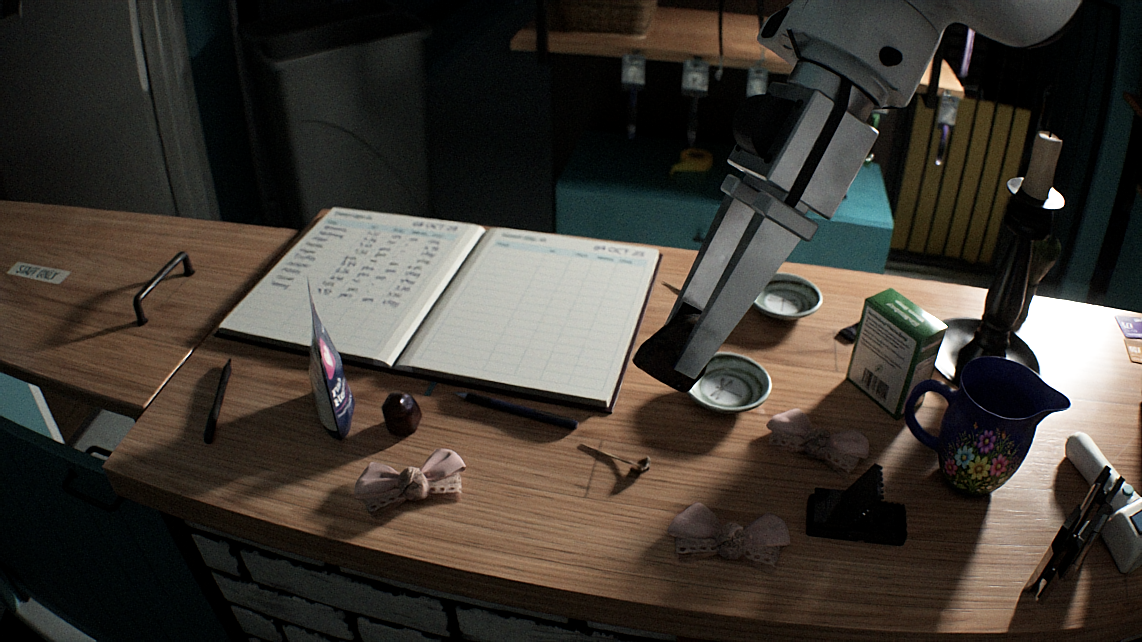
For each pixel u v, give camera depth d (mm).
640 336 957
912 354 785
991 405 760
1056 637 591
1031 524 696
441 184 3350
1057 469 754
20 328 954
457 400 864
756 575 674
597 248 1094
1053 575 596
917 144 2623
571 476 775
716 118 2581
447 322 957
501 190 3302
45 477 1018
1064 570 580
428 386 882
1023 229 778
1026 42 364
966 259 2846
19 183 2571
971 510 720
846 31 415
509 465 786
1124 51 2065
